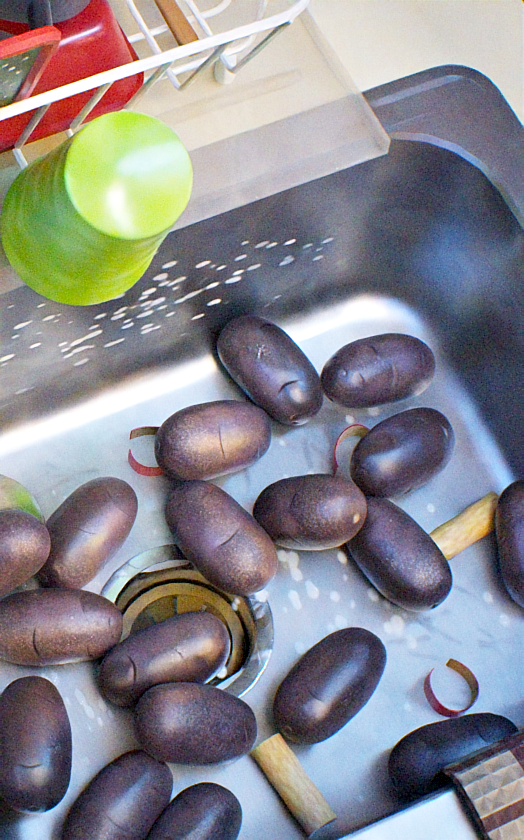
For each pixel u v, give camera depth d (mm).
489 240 989
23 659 999
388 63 997
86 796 947
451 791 801
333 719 956
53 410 1089
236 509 1015
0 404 1070
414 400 1086
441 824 794
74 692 1016
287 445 1079
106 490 1027
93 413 1091
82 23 904
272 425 1085
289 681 971
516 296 980
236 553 998
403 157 988
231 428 1027
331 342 1108
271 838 968
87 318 1021
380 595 1031
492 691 999
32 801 949
